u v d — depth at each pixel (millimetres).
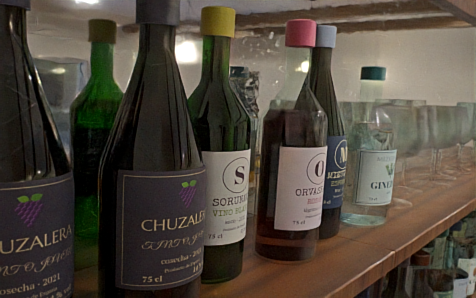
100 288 346
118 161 322
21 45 281
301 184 476
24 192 269
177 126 329
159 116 323
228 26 420
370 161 621
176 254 332
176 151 325
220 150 414
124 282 329
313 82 573
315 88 570
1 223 264
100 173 336
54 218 286
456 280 974
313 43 480
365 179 625
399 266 734
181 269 337
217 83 425
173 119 328
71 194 304
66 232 299
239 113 423
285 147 470
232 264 441
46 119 289
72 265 314
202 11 422
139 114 323
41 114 285
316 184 485
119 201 321
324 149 487
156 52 329
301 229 485
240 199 435
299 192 477
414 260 825
